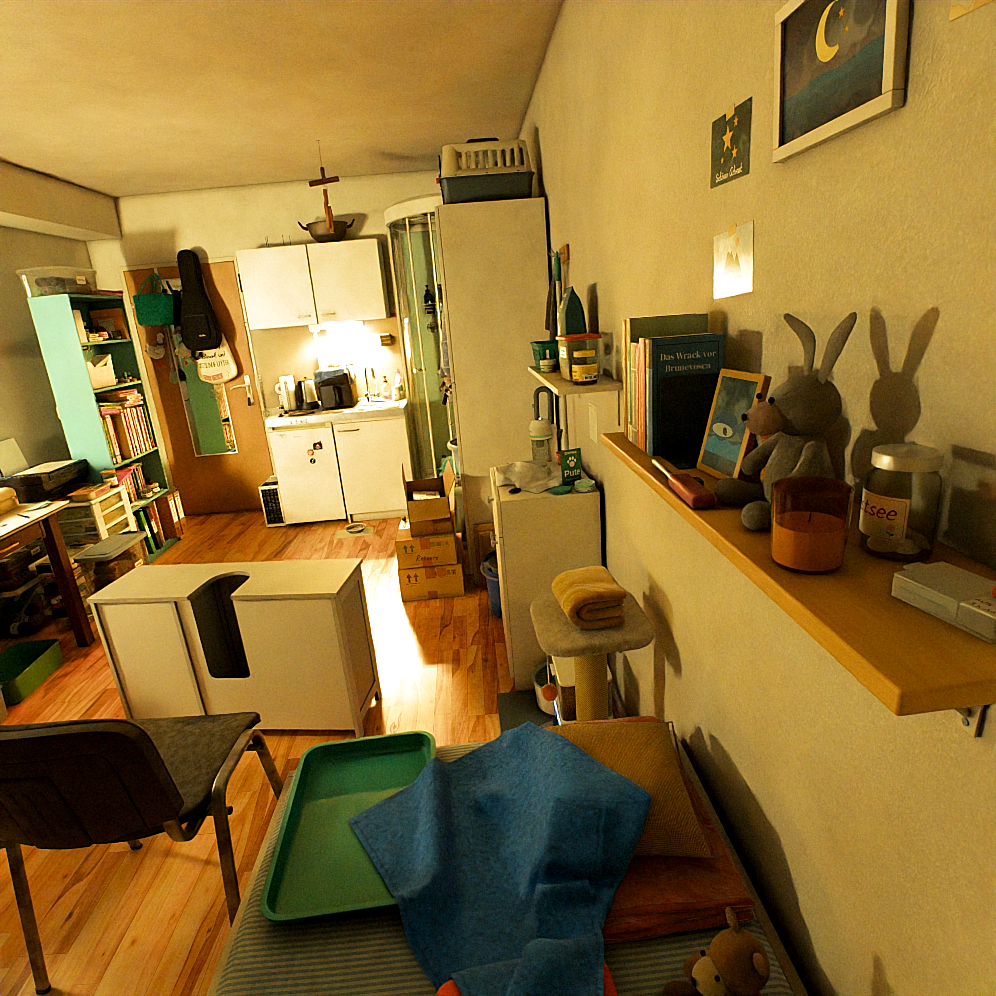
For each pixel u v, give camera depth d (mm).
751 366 949
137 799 1122
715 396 861
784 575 541
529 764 1247
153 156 3394
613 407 1899
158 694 2175
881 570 534
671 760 1150
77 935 1484
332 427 4295
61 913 1546
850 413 709
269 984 891
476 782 1256
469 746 1375
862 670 410
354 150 3671
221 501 4967
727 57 918
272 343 4628
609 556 2168
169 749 1464
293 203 4354
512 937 935
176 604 2047
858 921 774
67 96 2442
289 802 1197
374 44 2262
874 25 583
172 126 2939
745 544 615
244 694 2139
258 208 4347
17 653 2786
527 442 3103
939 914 620
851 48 621
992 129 477
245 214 4353
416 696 2377
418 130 3383
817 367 768
